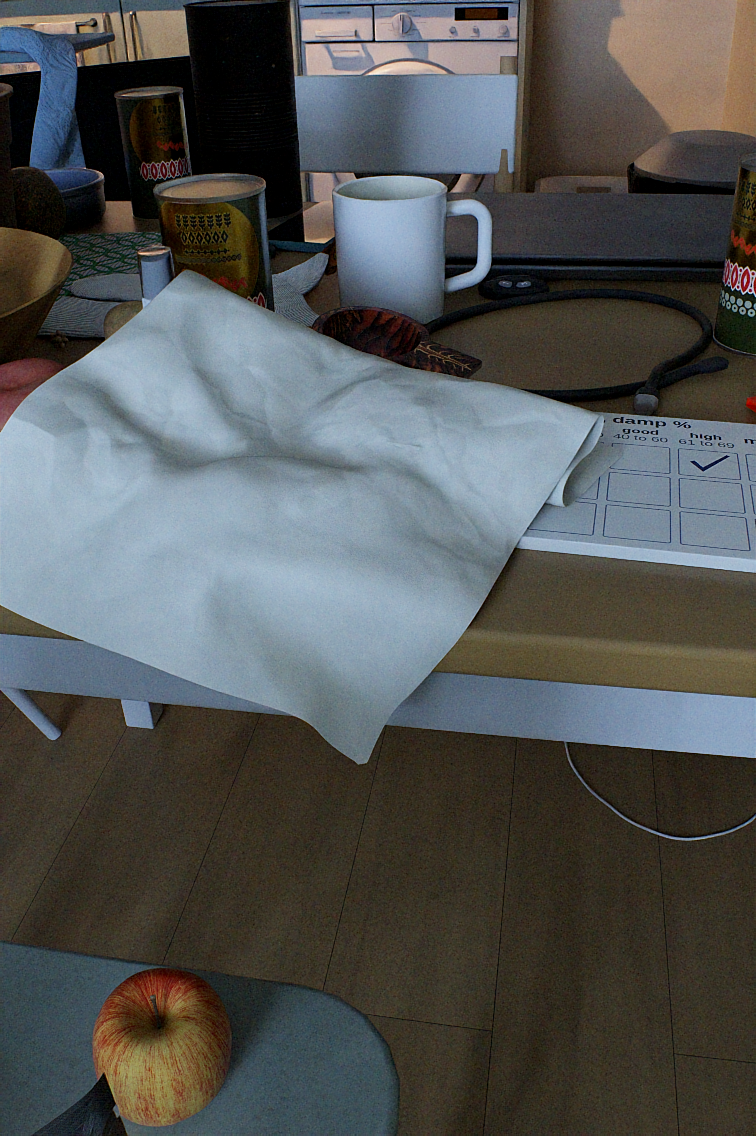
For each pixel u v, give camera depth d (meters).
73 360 0.696
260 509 0.427
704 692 0.415
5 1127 0.530
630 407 0.603
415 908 1.184
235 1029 0.577
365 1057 0.561
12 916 1.187
